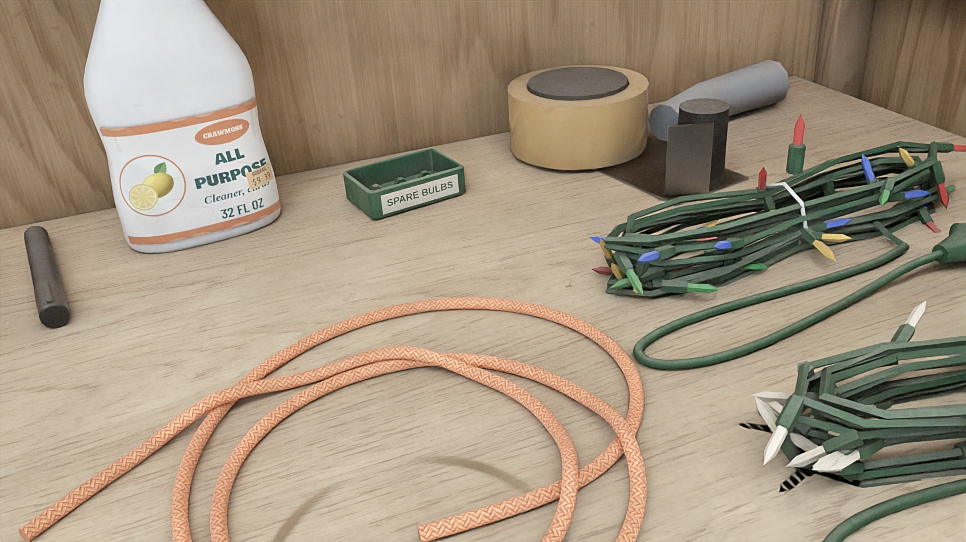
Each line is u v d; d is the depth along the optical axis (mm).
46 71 592
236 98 551
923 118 772
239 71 548
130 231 561
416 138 710
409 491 360
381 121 693
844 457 336
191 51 524
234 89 548
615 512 343
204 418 413
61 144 615
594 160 637
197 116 540
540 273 515
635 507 335
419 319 479
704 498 346
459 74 699
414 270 529
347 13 646
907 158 525
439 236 567
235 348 465
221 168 560
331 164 694
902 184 519
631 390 401
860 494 343
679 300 478
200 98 537
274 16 629
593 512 343
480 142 715
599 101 625
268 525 349
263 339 471
